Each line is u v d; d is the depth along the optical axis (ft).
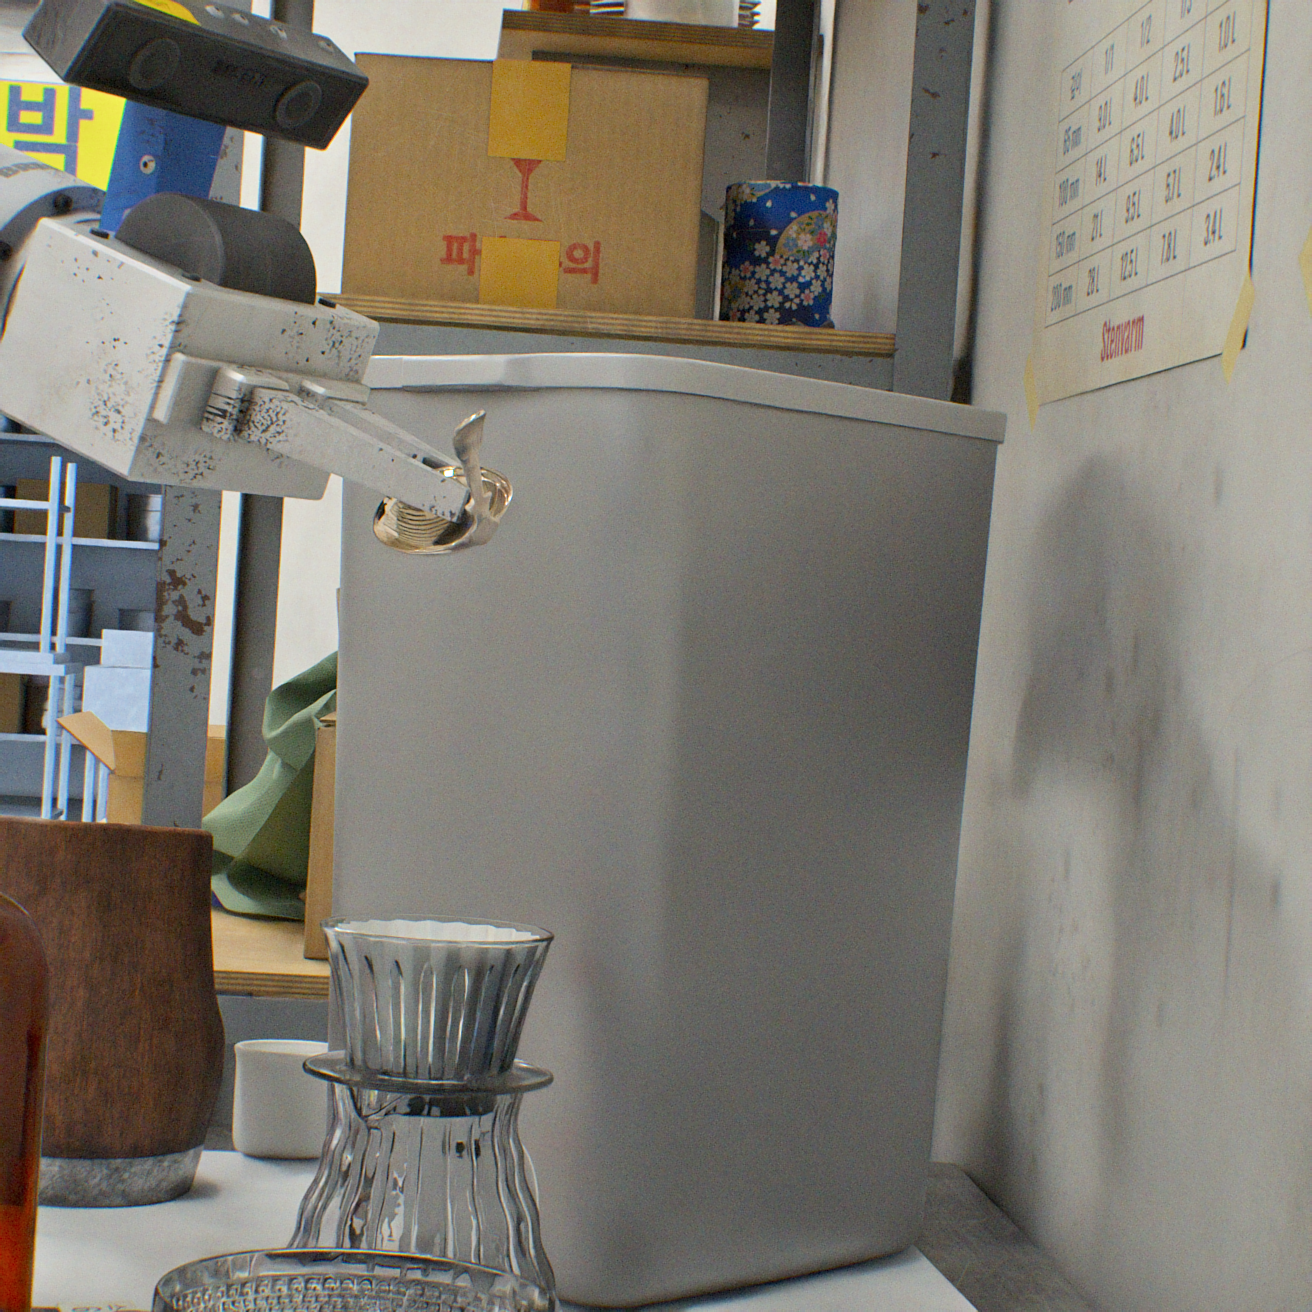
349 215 6.010
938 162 5.788
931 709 4.460
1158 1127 4.091
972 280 5.911
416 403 4.213
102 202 3.189
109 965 4.511
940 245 5.791
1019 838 5.127
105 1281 4.066
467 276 6.017
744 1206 4.187
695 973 4.081
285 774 6.847
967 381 5.896
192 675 5.686
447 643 4.176
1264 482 3.771
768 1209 4.227
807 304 6.495
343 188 17.368
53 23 2.931
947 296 5.794
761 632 4.138
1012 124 5.597
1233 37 4.043
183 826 5.689
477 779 4.141
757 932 4.172
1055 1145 4.709
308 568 17.385
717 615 4.068
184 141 3.089
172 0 3.013
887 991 4.416
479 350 5.727
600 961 4.015
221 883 6.801
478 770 4.139
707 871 4.085
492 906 4.125
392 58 6.009
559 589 4.039
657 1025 4.035
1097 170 4.832
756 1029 4.183
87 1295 3.979
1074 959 4.657
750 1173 4.193
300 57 3.131
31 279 3.011
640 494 3.982
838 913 4.309
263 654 8.230
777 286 6.476
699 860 4.072
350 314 3.131
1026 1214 4.888
